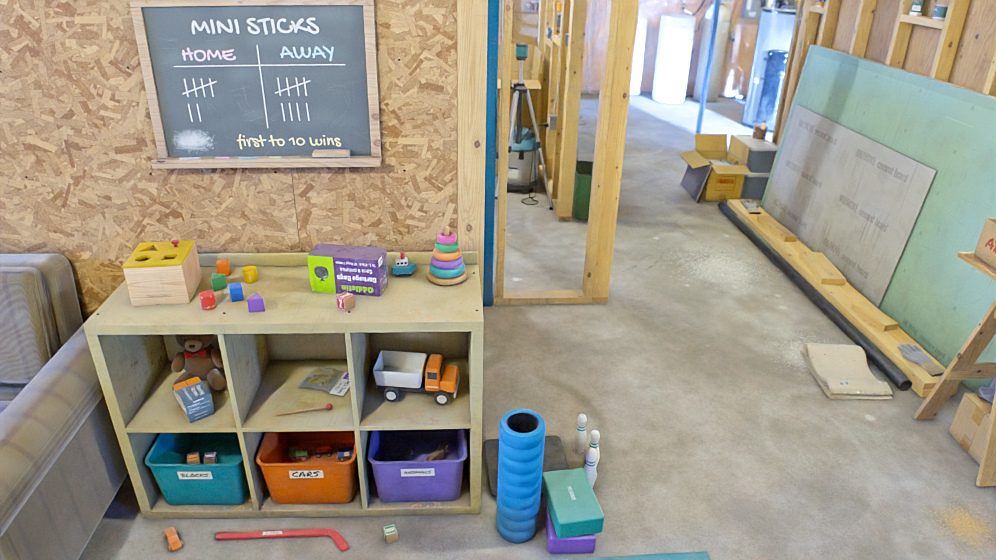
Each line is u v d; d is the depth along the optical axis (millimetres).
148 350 2171
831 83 4198
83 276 2209
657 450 2538
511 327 3348
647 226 4601
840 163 4022
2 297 1975
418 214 2179
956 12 3207
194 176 2076
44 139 1993
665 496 2321
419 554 2079
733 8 8382
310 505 2209
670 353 3155
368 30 1894
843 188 3972
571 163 4461
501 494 2067
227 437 2460
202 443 2461
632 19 2933
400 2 1882
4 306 1985
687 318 3459
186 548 2069
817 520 2219
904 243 3406
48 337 2056
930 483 2375
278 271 2155
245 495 2200
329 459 2406
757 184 5112
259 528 2155
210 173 2075
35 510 1688
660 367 3048
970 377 2530
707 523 2209
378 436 2330
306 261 2187
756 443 2578
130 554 2037
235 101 1973
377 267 1967
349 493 2201
